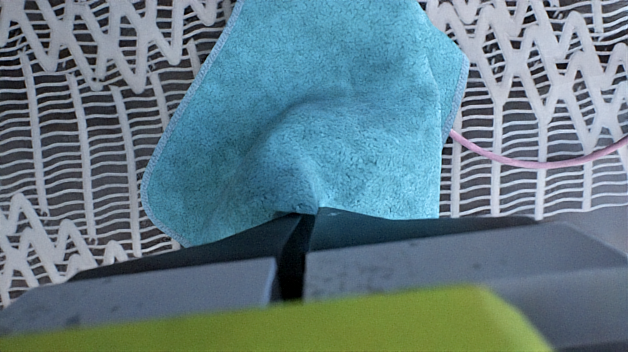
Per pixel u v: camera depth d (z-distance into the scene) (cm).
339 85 13.4
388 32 12.0
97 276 5.4
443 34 13.6
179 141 14.3
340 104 12.0
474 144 14.3
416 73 12.2
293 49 13.6
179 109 14.2
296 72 13.9
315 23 12.9
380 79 12.8
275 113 14.1
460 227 5.2
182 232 14.3
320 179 10.9
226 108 14.2
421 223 5.8
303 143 10.7
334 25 12.7
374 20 12.1
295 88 14.0
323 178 10.9
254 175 10.0
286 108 13.9
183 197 14.5
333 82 13.5
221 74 14.0
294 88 14.1
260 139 11.0
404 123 11.8
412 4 11.9
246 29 13.7
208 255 5.5
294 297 5.4
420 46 11.9
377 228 5.9
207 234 12.8
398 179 11.3
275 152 10.5
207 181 14.4
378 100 12.5
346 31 12.7
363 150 10.8
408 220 6.3
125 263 5.8
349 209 11.4
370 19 12.2
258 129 14.2
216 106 14.2
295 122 10.9
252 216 9.6
